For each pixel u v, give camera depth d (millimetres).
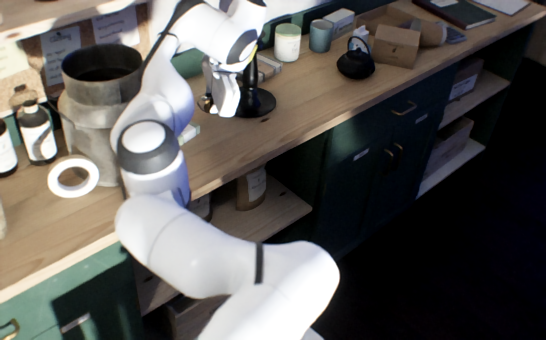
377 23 2127
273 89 1718
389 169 2026
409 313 2216
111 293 1359
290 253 800
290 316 734
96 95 1191
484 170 2947
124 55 1322
